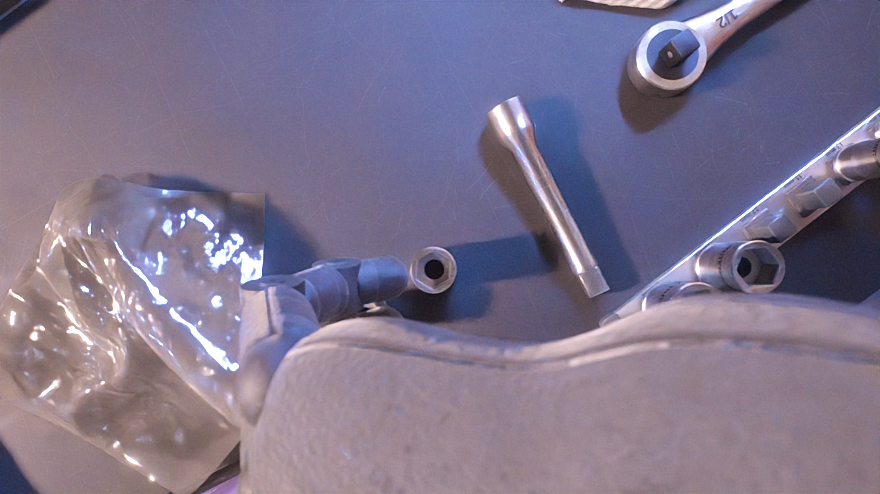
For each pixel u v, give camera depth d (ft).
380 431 0.216
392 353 0.235
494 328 0.984
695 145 0.984
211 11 1.016
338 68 1.006
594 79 0.993
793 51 0.985
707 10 0.991
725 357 0.165
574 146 0.990
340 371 0.239
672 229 0.981
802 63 0.984
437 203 0.993
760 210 0.961
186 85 1.013
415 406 0.213
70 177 1.013
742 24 0.939
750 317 0.176
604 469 0.167
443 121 0.998
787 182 0.962
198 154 1.008
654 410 0.165
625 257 0.981
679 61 0.896
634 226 0.983
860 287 0.969
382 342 0.243
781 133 0.981
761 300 0.187
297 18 1.011
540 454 0.182
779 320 0.171
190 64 1.014
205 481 0.921
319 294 0.452
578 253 0.934
